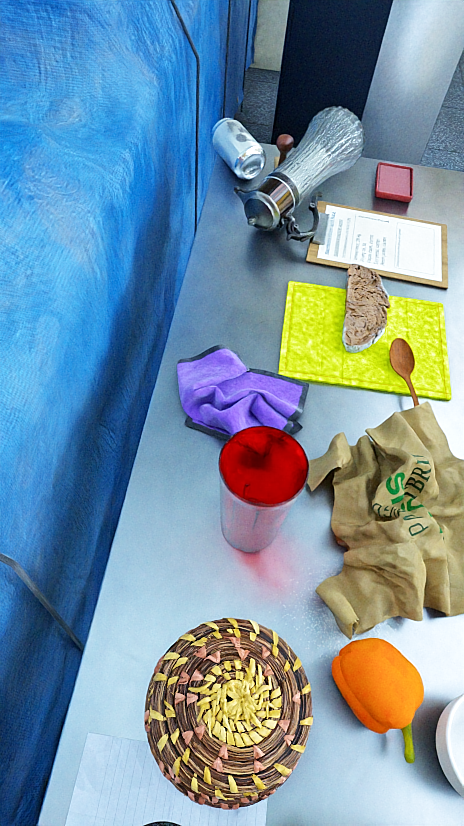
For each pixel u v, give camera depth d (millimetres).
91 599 995
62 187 776
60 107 946
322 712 551
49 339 678
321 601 612
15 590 639
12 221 706
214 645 491
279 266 913
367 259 930
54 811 493
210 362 770
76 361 740
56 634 834
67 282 719
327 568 634
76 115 933
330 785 518
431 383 790
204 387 725
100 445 954
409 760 499
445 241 971
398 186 1042
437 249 956
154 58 1032
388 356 813
